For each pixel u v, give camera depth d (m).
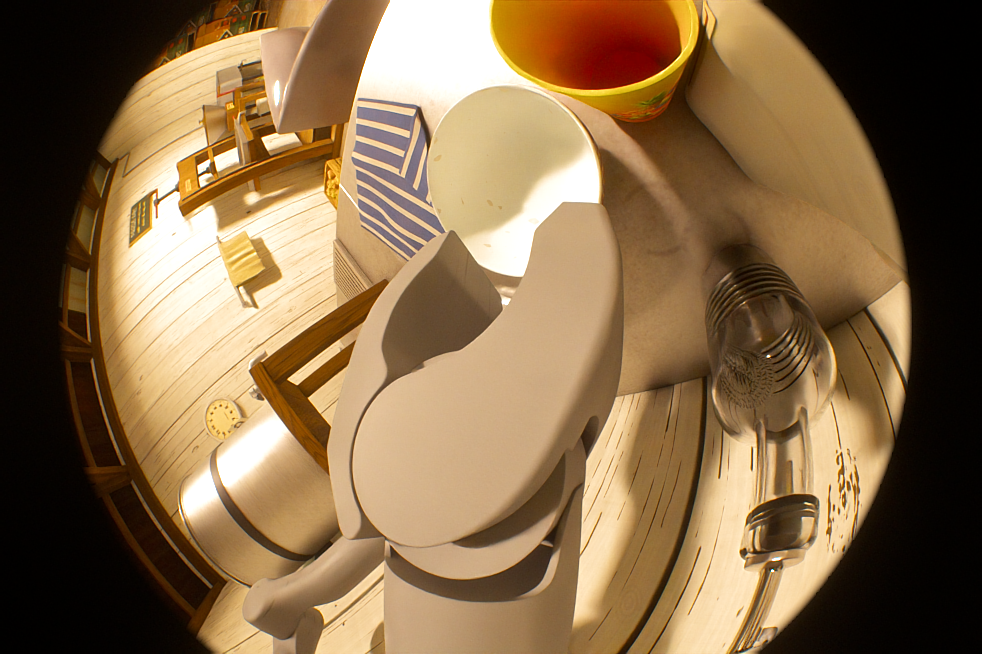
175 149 0.697
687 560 0.077
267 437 0.307
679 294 0.179
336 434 0.063
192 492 0.173
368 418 0.060
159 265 0.679
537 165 0.187
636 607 0.069
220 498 0.197
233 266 1.012
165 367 0.632
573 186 0.180
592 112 0.137
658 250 0.172
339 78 0.431
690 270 0.162
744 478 0.090
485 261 0.219
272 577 0.192
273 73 0.375
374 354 0.073
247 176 0.986
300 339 0.364
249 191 1.219
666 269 0.176
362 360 0.074
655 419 0.214
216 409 0.776
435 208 0.209
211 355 0.865
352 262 0.540
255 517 0.219
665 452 0.172
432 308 0.099
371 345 0.076
